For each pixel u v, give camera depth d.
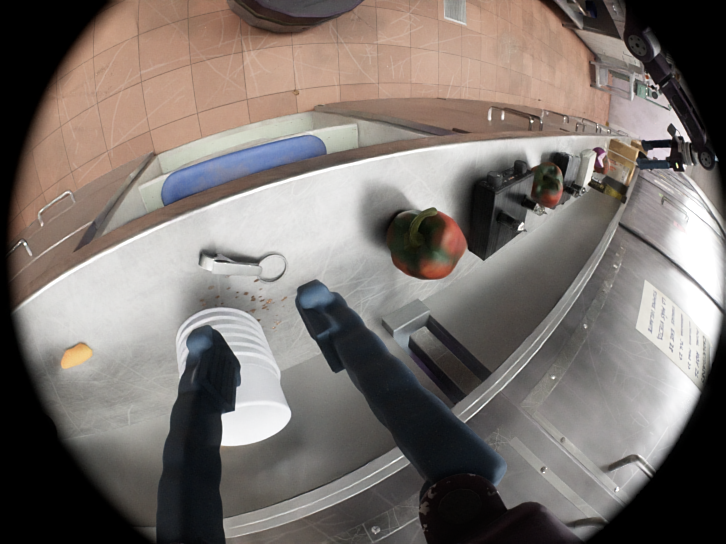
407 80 1.145
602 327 0.315
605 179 0.976
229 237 0.202
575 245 0.521
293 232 0.234
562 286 0.418
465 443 0.052
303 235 0.242
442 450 0.052
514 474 0.176
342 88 1.015
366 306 0.347
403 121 0.544
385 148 0.260
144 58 0.506
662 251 0.447
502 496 0.158
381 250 0.308
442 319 0.386
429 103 0.876
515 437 0.210
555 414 0.228
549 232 0.567
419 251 0.259
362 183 0.248
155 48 0.511
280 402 0.183
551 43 1.532
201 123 0.784
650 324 0.288
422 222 0.259
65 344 0.126
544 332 0.316
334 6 0.586
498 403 0.249
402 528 0.148
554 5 1.281
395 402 0.071
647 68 0.232
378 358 0.090
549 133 0.440
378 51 0.986
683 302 0.297
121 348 0.174
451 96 1.334
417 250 0.263
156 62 0.546
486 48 1.254
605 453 0.158
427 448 0.054
